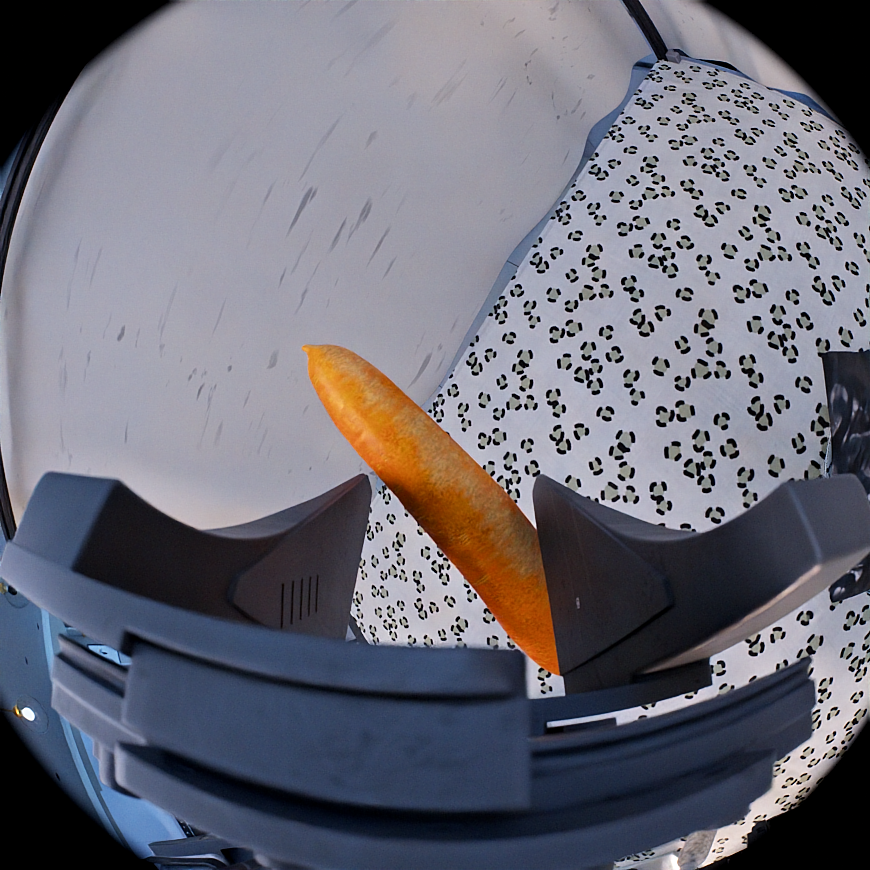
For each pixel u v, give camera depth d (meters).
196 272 0.283
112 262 0.223
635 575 0.062
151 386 0.327
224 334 0.338
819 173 0.192
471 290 0.497
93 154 0.148
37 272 0.170
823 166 0.183
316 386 0.137
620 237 0.392
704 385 0.330
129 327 0.270
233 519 0.499
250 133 0.230
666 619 0.051
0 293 0.140
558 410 0.442
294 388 0.441
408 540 0.586
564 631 0.101
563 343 0.441
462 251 0.450
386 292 0.425
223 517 0.483
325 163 0.290
